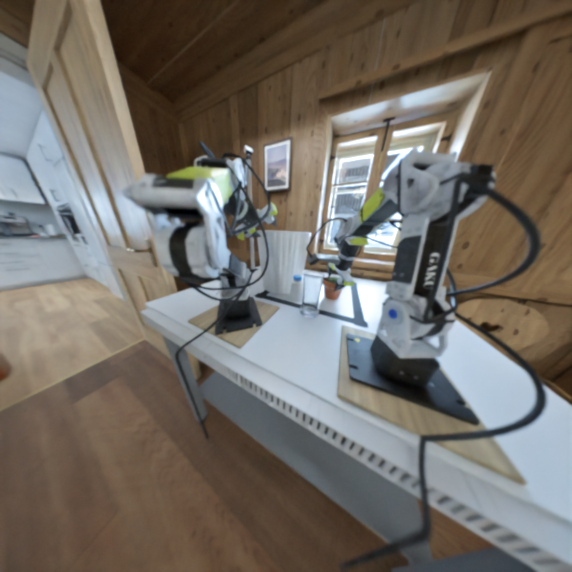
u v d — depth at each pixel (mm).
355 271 927
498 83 513
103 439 680
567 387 651
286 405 219
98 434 695
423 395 209
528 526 120
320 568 428
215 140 1138
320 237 1152
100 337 1329
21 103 1204
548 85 460
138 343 1287
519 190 554
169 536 465
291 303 524
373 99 678
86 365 1047
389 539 376
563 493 135
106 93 444
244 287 310
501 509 128
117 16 680
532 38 446
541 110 479
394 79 628
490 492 137
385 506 426
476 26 501
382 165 843
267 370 261
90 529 466
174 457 640
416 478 149
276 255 523
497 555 220
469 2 492
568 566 107
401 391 214
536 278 603
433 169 179
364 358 274
